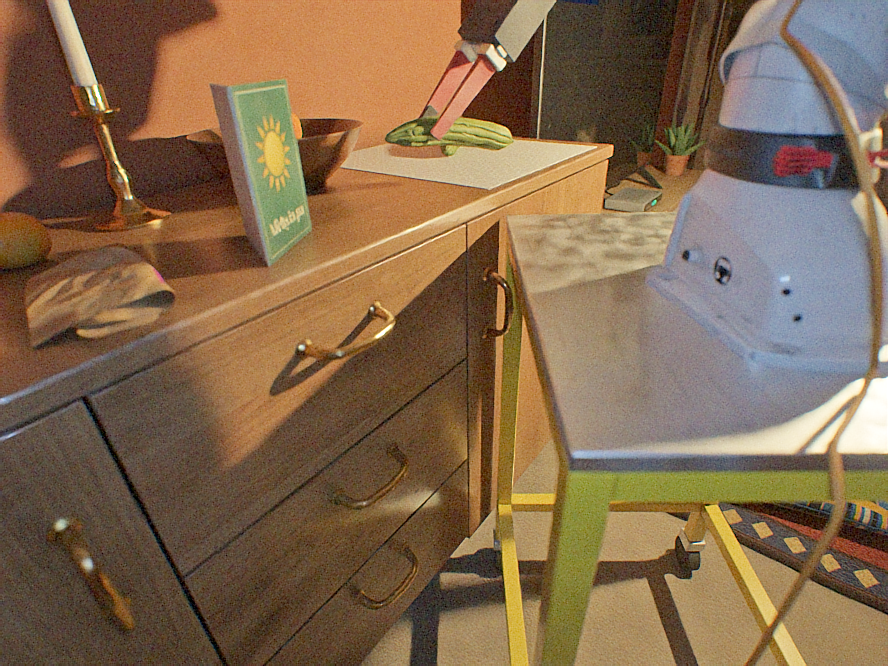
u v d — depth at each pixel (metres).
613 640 0.895
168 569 0.406
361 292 0.496
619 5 1.261
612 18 1.250
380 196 0.641
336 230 0.523
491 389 0.812
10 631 0.320
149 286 0.362
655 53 1.575
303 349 0.450
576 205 0.872
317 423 0.500
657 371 0.337
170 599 0.417
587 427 0.290
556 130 1.185
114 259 0.419
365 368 0.536
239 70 0.764
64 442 0.314
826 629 0.895
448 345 0.661
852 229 0.334
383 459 0.617
